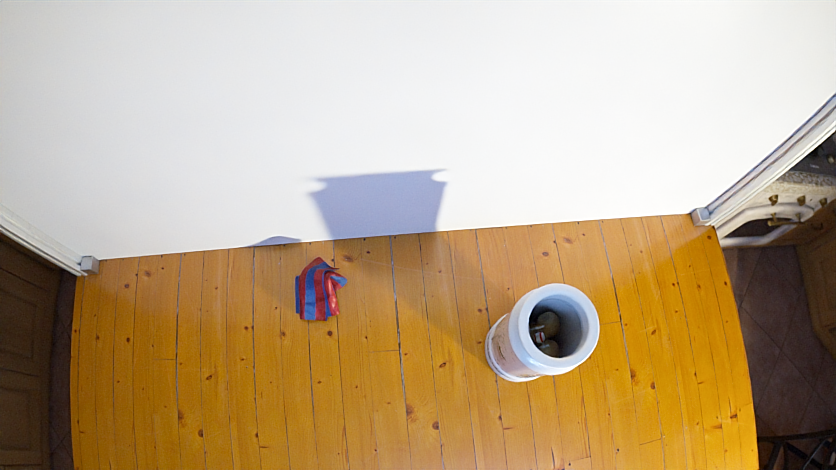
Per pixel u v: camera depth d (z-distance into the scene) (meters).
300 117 0.542
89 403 0.769
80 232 0.745
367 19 0.404
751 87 0.520
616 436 0.814
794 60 0.446
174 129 0.515
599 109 0.583
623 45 0.456
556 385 0.854
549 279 0.937
